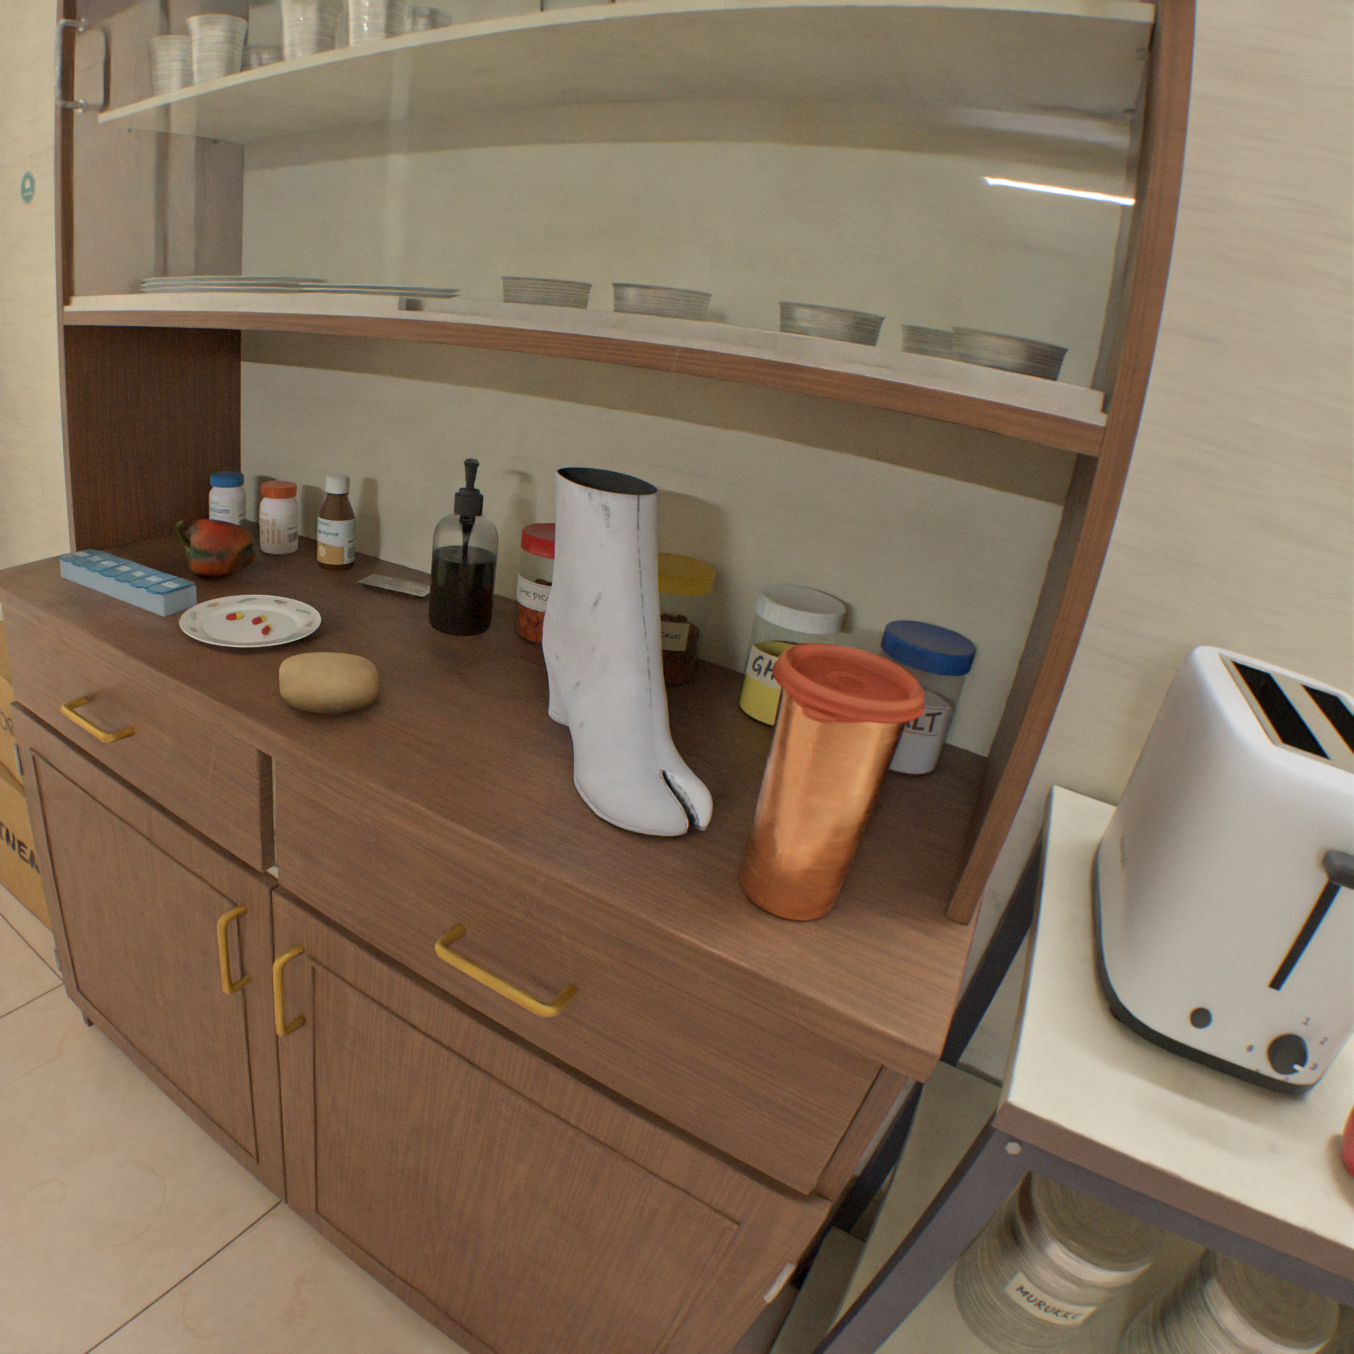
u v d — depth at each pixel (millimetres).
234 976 912
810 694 445
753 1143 511
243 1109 1017
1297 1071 313
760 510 799
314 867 746
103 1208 1077
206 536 1010
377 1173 846
